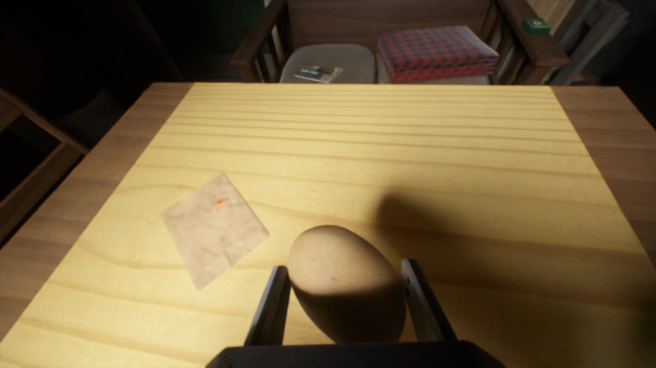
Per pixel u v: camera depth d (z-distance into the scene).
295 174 0.459
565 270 0.324
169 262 0.384
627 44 1.388
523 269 0.329
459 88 0.554
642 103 0.989
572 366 0.269
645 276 0.311
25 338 0.341
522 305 0.306
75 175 0.518
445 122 0.498
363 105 0.552
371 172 0.445
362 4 1.349
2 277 0.400
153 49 1.931
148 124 0.594
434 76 1.094
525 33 0.949
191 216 0.427
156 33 1.816
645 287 0.304
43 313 0.358
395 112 0.529
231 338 0.316
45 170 0.618
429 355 0.082
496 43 1.373
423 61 1.039
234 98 0.616
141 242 0.409
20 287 0.387
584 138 0.445
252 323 0.113
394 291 0.138
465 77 1.116
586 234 0.347
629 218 0.357
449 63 1.047
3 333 0.350
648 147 0.421
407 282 0.139
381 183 0.429
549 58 0.845
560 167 0.413
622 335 0.280
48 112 1.426
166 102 0.640
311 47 1.410
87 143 1.444
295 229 0.395
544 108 0.493
